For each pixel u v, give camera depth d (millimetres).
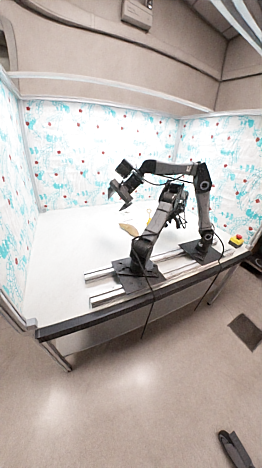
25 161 893
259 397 669
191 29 1211
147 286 555
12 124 646
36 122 854
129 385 773
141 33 1076
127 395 727
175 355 930
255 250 1696
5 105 534
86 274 602
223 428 567
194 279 660
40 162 994
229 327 1100
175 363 887
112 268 634
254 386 726
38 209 1137
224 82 1664
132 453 495
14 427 518
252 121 747
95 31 973
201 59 1454
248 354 910
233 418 599
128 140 1166
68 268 666
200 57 1435
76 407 650
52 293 545
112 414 640
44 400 652
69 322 460
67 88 1177
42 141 930
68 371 795
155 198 1611
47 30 847
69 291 561
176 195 600
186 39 1262
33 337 461
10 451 467
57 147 990
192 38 1273
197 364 878
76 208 1283
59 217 1112
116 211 1275
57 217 1110
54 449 482
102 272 610
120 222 1097
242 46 1306
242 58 1355
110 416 630
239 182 915
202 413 638
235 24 208
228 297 1363
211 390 740
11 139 627
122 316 947
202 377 809
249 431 551
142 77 1369
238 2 182
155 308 1011
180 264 740
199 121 1081
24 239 668
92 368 839
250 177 844
